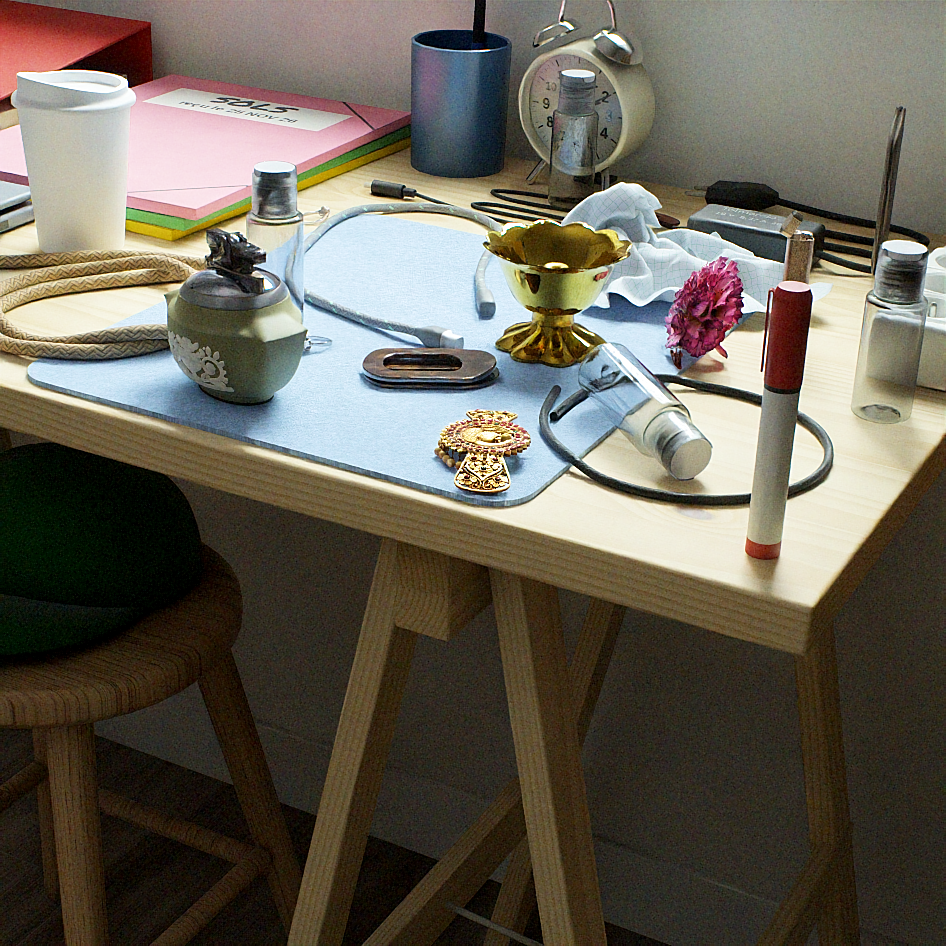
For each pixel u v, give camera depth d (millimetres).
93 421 1000
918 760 1542
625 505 915
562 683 1025
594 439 979
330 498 939
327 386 1032
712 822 1669
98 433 1001
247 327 971
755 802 1638
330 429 978
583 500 919
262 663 1868
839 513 917
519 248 1101
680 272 1183
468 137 1422
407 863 1834
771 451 844
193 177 1314
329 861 1125
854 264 1253
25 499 1331
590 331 1100
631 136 1372
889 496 937
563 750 1030
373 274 1209
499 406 1015
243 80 1616
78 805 1312
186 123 1450
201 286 979
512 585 980
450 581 961
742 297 1068
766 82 1388
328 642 1814
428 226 1308
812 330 1154
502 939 1691
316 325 1119
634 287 1171
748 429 1008
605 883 1745
